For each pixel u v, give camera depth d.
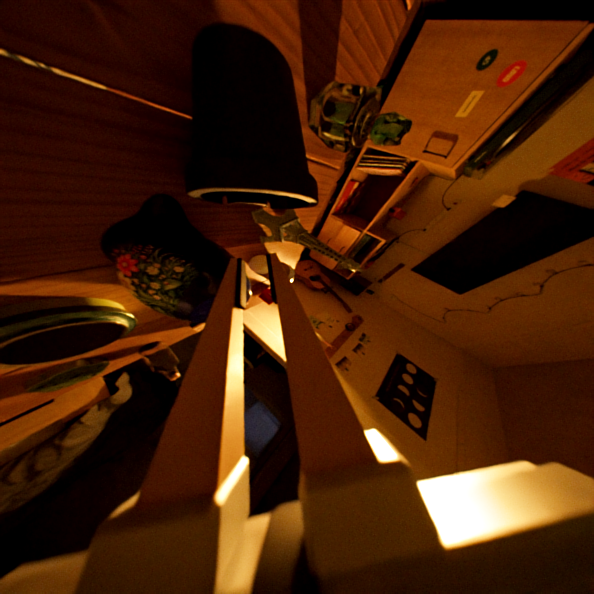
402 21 0.153
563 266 1.092
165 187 0.138
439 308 1.736
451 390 1.391
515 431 1.193
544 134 0.890
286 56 0.123
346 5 0.122
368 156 1.068
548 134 0.884
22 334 0.126
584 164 0.868
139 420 1.288
